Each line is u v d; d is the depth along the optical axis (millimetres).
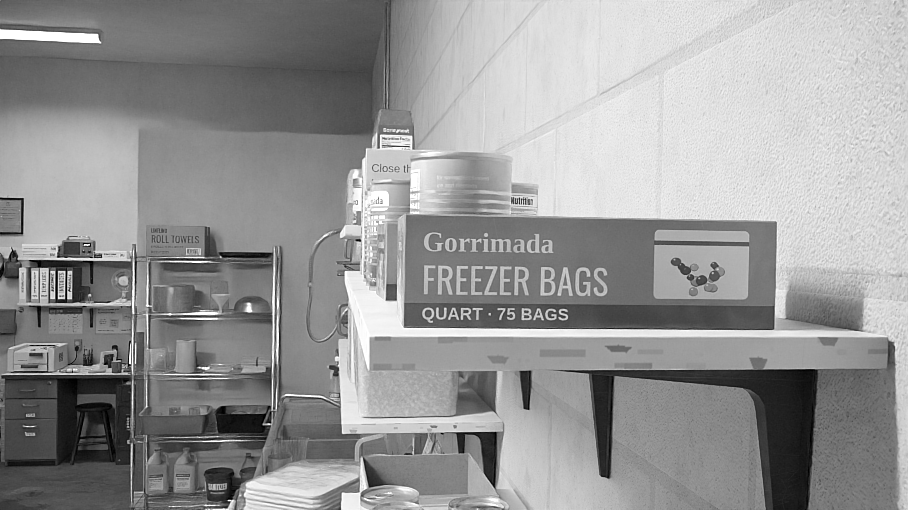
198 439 5396
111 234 7426
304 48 6805
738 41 683
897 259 486
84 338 7414
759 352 477
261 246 5867
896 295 489
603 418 982
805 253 581
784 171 610
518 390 1470
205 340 5828
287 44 6677
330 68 7571
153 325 5778
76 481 6452
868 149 514
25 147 7311
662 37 841
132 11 5784
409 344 449
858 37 525
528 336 458
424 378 1602
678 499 790
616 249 501
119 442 6918
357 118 7702
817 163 568
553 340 460
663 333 482
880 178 502
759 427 588
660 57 846
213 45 6753
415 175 605
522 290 495
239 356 5862
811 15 578
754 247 509
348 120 7691
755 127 653
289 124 7619
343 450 4180
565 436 1174
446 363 452
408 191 840
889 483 491
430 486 1439
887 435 493
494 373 1694
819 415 562
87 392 7427
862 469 516
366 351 466
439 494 1441
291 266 5898
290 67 7556
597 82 1052
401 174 1140
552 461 1241
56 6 5691
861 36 522
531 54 1408
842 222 539
